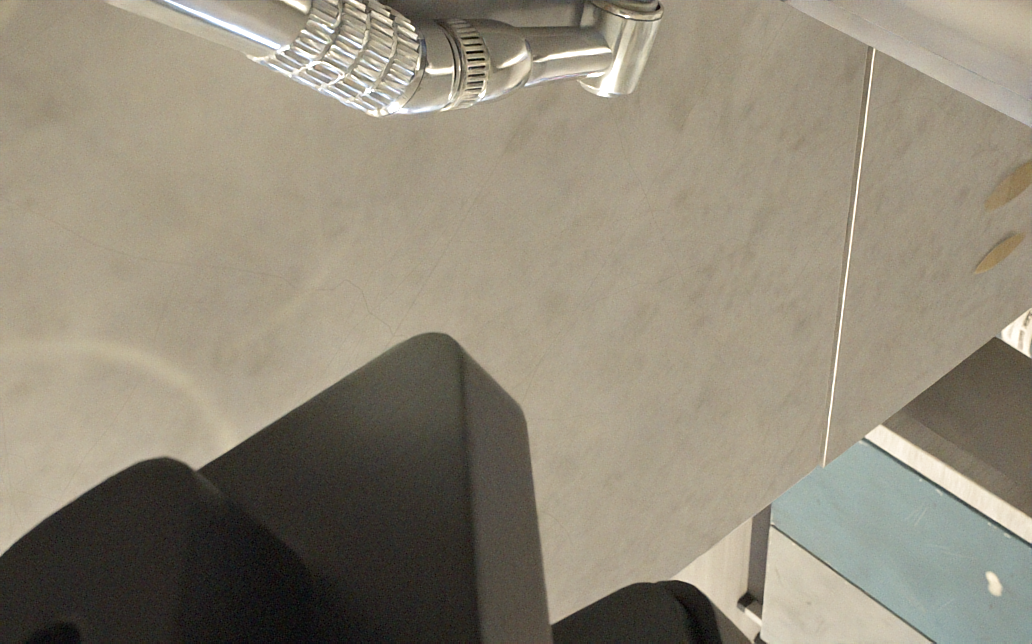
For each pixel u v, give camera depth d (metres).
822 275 0.237
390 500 0.057
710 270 0.213
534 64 0.152
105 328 0.142
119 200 0.135
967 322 0.288
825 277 0.238
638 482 0.229
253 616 0.052
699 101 0.190
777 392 0.246
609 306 0.199
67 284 0.136
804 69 0.203
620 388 0.212
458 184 0.166
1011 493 1.679
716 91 0.192
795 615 2.222
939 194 0.251
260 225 0.149
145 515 0.055
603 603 0.075
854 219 0.235
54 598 0.055
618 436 0.218
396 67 0.136
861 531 1.976
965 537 1.803
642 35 0.160
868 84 0.218
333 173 0.152
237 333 0.154
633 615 0.074
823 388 0.258
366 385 0.065
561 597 0.230
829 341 0.250
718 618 0.073
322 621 0.055
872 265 0.247
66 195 0.131
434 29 0.141
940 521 1.828
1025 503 1.665
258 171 0.145
